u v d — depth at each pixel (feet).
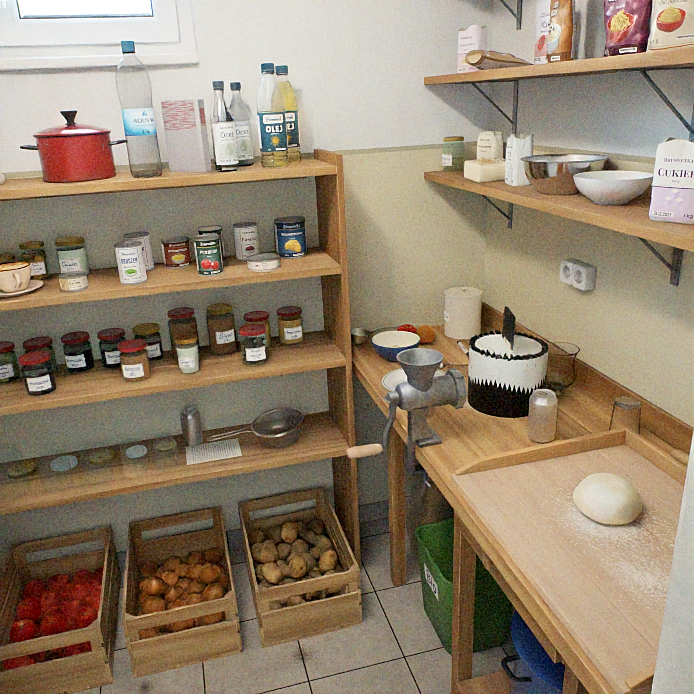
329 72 6.744
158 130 6.511
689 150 3.888
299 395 7.882
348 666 6.523
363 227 7.389
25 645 6.061
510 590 4.350
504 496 4.487
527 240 6.901
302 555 7.570
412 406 5.131
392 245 7.551
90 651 6.290
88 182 5.693
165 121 6.080
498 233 7.501
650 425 5.320
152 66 6.309
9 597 7.032
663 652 1.365
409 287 7.782
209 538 8.053
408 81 6.980
